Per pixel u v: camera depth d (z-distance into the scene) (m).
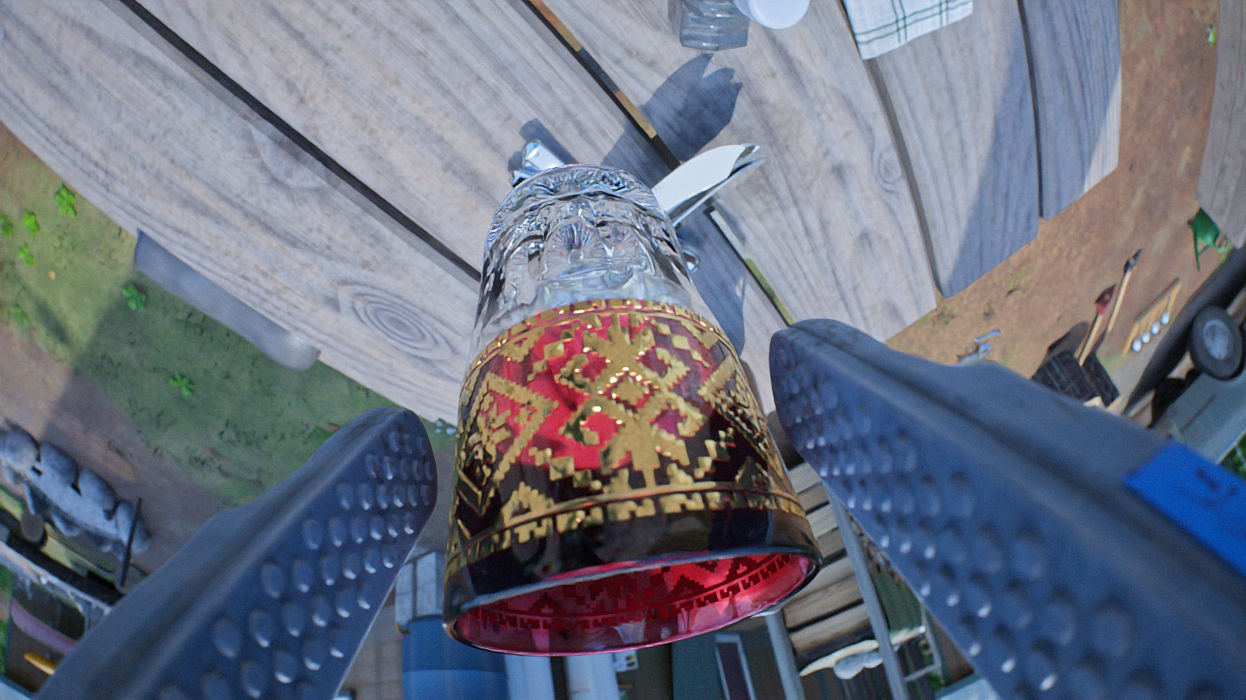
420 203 0.286
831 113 0.287
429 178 0.275
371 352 0.364
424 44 0.218
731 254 0.365
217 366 1.246
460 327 0.365
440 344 0.373
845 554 1.878
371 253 0.302
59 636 3.288
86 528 1.776
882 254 0.386
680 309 0.084
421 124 0.250
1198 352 2.613
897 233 0.371
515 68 0.240
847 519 1.738
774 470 0.070
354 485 0.053
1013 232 0.393
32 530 1.570
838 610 1.769
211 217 0.247
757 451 0.070
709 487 0.060
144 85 0.169
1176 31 0.779
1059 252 1.590
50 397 1.094
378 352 0.366
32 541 1.540
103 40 0.133
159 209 0.227
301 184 0.254
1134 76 0.962
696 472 0.061
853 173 0.323
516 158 0.279
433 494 0.076
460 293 0.342
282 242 0.278
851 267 0.391
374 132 0.246
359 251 0.299
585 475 0.060
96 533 1.825
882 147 0.310
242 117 0.211
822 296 0.410
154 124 0.188
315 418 1.514
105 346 1.050
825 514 1.893
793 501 0.069
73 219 0.731
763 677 5.920
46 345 0.936
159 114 0.186
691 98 0.270
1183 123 1.100
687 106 0.273
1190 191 1.431
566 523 0.056
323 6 0.186
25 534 1.486
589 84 0.256
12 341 0.842
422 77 0.231
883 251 0.383
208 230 0.252
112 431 1.331
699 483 0.060
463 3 0.207
